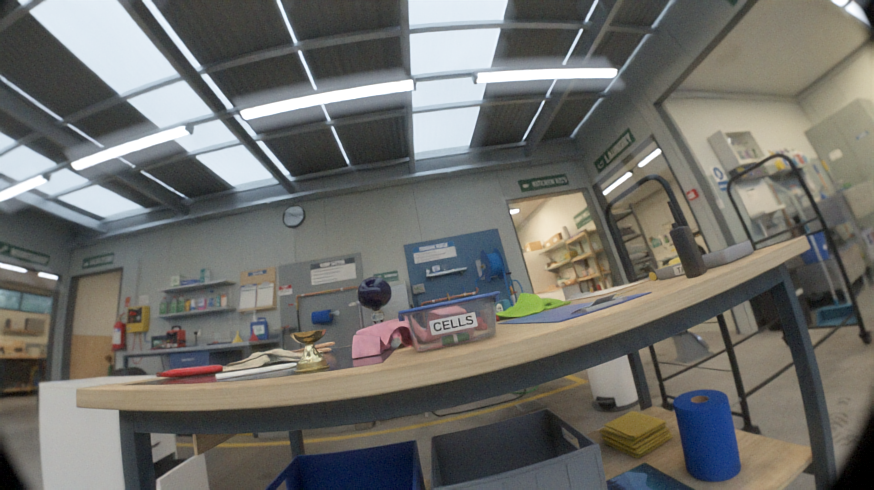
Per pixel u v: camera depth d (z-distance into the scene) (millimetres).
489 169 3592
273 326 2886
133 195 2962
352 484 691
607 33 2180
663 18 1968
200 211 3361
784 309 434
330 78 2237
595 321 366
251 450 1721
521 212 5542
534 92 2860
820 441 312
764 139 2333
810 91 2460
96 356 3117
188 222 3255
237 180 3302
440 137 3387
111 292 3672
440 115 2995
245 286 3005
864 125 1693
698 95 2448
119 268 3033
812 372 360
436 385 379
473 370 343
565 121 3481
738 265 400
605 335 359
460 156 3718
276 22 1653
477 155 3731
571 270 4468
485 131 3431
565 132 3729
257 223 3318
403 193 3501
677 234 501
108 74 1512
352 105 2583
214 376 445
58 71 1298
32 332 3785
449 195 3504
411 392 375
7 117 1336
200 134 2413
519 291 3091
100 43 1299
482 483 482
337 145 3124
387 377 338
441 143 3499
